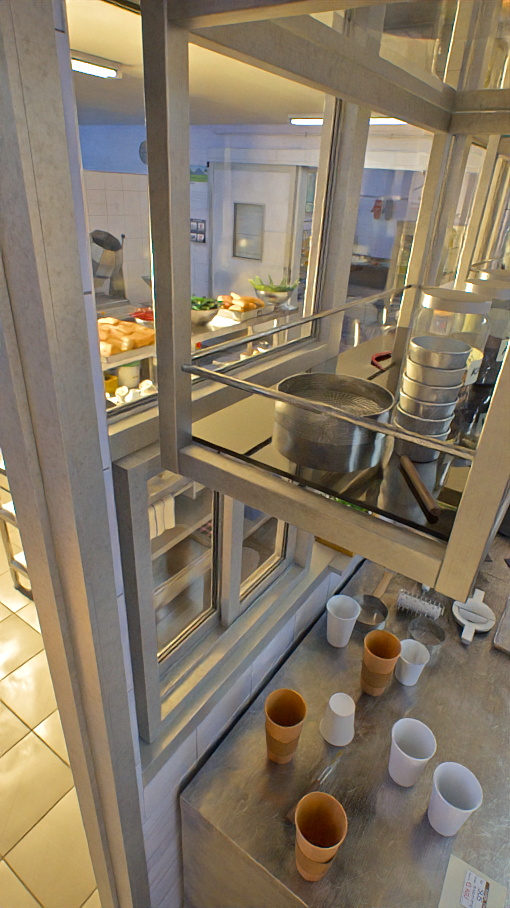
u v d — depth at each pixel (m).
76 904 1.481
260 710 1.183
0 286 0.458
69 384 0.493
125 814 0.874
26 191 0.400
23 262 0.436
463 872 0.921
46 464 0.546
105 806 0.883
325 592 1.485
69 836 1.632
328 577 1.461
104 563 0.619
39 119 0.391
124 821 0.879
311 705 1.202
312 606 1.421
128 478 0.651
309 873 0.876
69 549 0.590
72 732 0.836
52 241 0.431
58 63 0.395
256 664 1.194
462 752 1.122
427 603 1.457
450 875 0.916
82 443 0.530
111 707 0.733
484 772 1.085
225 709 1.122
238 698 1.167
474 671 1.316
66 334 0.472
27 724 1.954
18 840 1.614
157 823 1.012
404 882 0.903
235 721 1.199
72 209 0.437
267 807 0.999
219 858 1.014
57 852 1.592
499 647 1.375
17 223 0.421
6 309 0.469
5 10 0.350
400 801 1.023
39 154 0.399
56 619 0.662
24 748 1.872
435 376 0.546
